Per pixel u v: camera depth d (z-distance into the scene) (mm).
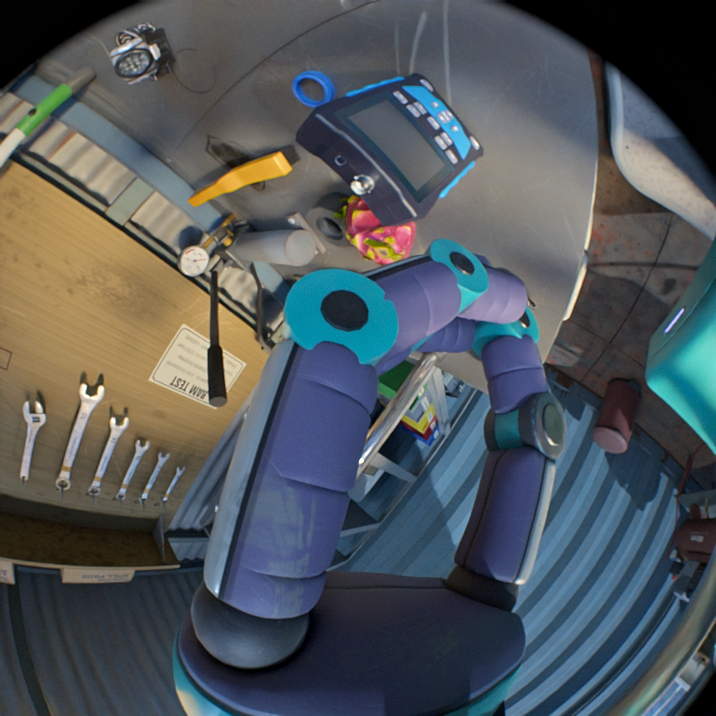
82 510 563
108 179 271
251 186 313
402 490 1496
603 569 779
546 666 734
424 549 1419
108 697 334
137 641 637
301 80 90
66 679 272
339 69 70
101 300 387
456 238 220
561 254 137
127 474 609
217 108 141
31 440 359
